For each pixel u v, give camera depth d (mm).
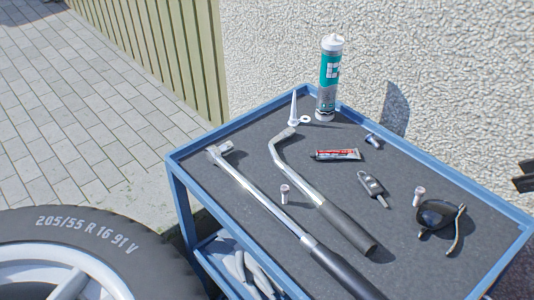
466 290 725
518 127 813
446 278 743
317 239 808
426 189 897
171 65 2339
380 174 932
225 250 1170
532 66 740
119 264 627
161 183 1264
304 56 1217
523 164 694
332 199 881
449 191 892
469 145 921
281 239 809
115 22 2736
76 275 624
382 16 944
